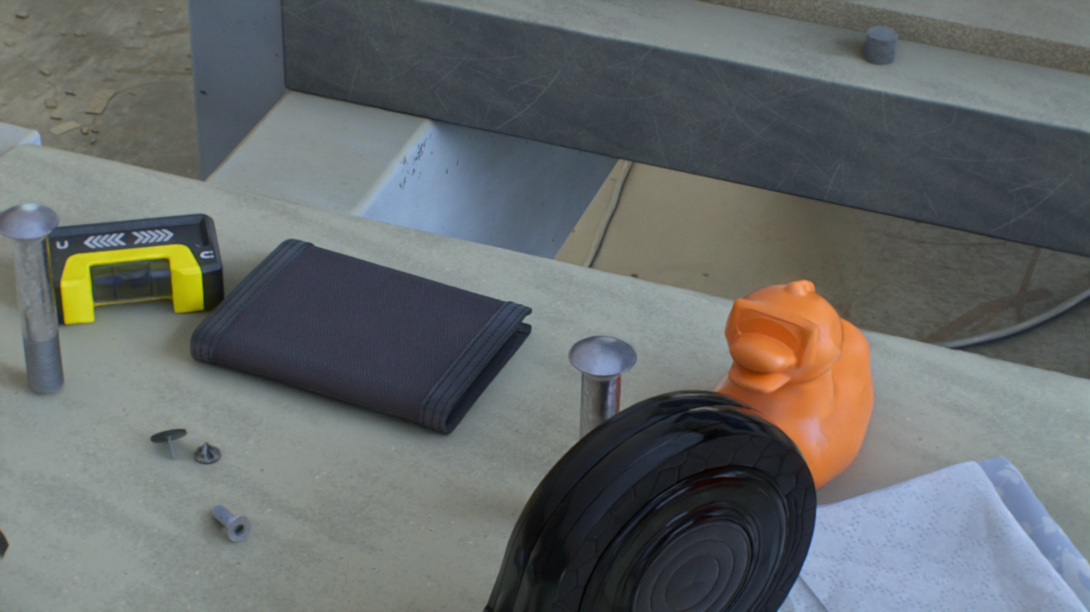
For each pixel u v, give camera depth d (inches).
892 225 112.59
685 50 54.57
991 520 39.13
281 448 41.57
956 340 104.61
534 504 34.17
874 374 43.69
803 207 113.62
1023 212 53.75
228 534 39.37
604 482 33.64
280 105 58.49
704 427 34.13
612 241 110.92
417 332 43.35
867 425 41.26
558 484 34.01
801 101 54.18
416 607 38.38
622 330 44.62
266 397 42.73
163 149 116.59
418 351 42.89
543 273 46.09
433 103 57.73
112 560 39.13
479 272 46.05
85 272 44.02
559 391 43.06
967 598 38.08
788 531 36.15
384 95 58.11
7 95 120.40
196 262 44.36
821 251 110.63
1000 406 43.00
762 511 35.43
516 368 43.59
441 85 57.37
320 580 38.85
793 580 36.88
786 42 54.93
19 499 40.32
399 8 56.59
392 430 42.05
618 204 113.47
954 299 107.80
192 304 44.58
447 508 40.38
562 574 33.68
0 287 45.29
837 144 54.46
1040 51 54.10
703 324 44.83
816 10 55.49
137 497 40.43
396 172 56.45
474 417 42.40
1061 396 43.28
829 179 55.04
